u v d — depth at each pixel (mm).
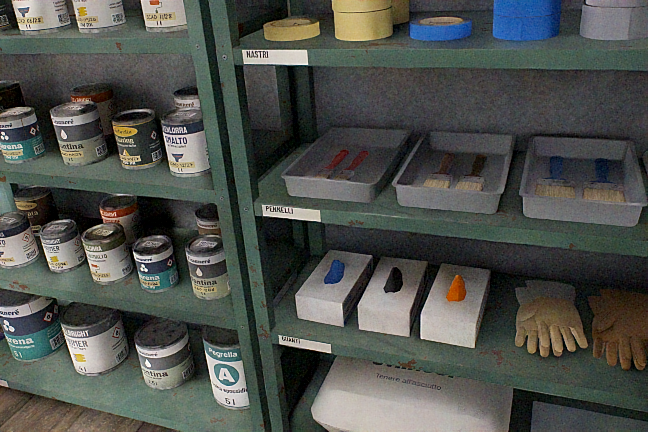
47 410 1970
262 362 1487
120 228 1639
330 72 1512
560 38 1014
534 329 1343
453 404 1469
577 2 1257
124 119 1422
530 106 1382
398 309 1366
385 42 1087
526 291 1478
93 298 1604
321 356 1913
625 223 1073
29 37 1305
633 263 1462
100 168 1473
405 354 1331
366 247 1707
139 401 1804
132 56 1693
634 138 1336
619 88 1302
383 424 1508
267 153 1484
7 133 1512
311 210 1241
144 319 2172
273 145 1532
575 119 1361
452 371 1300
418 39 1087
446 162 1360
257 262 1350
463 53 999
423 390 1511
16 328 1948
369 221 1205
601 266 1493
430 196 1179
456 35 1064
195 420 1719
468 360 1300
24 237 1745
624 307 1347
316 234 1711
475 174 1288
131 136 1412
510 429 1610
